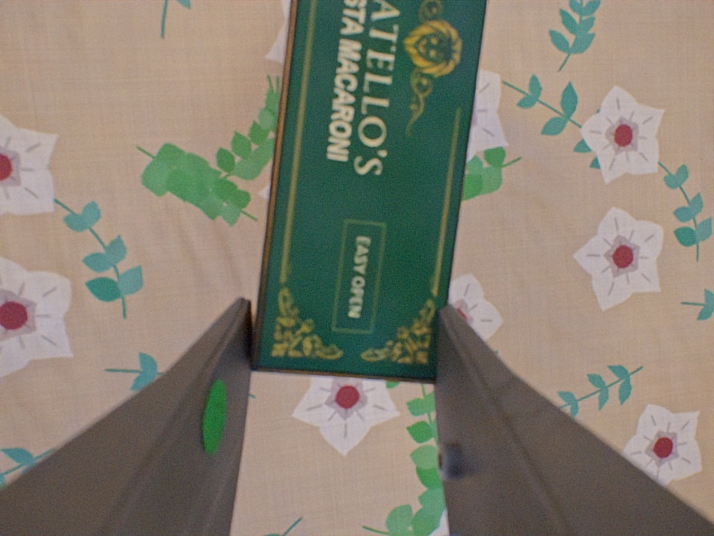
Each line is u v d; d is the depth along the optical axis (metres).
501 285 0.235
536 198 0.235
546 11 0.230
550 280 0.240
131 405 0.062
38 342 0.202
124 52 0.200
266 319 0.088
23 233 0.198
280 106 0.086
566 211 0.239
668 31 0.241
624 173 0.243
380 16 0.088
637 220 0.246
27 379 0.202
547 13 0.230
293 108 0.087
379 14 0.088
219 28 0.205
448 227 0.093
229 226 0.212
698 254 0.253
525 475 0.054
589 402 0.248
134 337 0.208
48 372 0.203
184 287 0.210
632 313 0.249
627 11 0.237
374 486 0.231
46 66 0.195
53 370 0.203
